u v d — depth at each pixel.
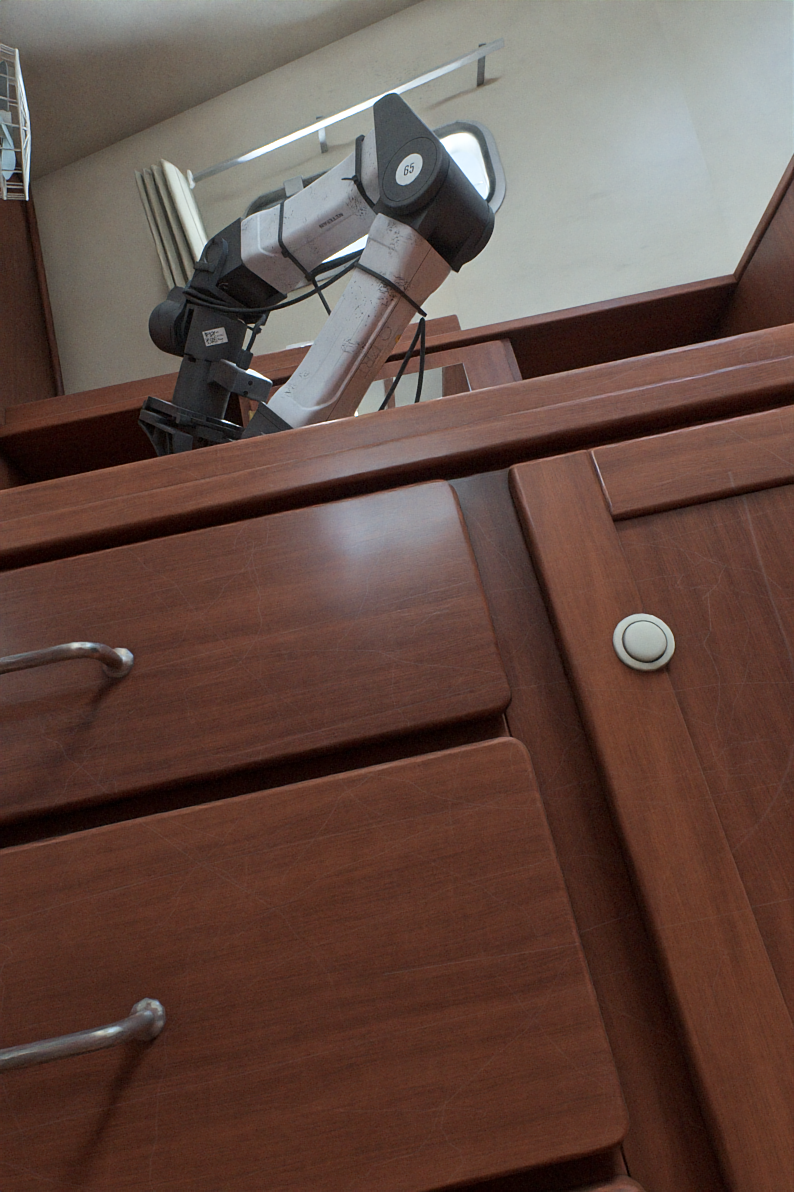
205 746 0.376
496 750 0.367
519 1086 0.317
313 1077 0.322
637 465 0.422
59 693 0.390
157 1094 0.323
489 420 0.441
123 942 0.346
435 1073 0.320
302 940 0.342
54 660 0.361
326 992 0.334
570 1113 0.313
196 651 0.394
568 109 1.170
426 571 0.403
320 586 0.404
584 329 1.086
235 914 0.347
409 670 0.384
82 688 0.390
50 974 0.343
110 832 0.364
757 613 0.393
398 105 0.598
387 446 0.438
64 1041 0.301
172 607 0.404
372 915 0.344
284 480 0.433
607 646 0.386
